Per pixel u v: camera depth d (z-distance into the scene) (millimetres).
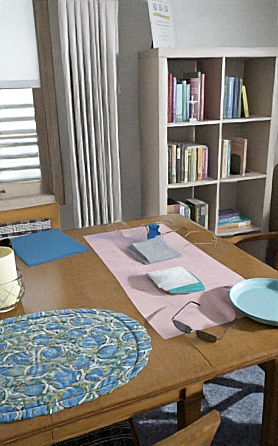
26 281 1344
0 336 1044
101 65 2282
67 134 2420
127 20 2336
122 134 2536
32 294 1260
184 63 2530
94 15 2155
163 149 2294
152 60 2203
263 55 2324
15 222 1766
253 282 1252
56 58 2270
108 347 988
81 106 2314
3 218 1754
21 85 2268
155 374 903
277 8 2627
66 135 2420
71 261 1486
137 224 1852
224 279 1321
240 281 1305
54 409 805
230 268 1398
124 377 890
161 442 605
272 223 3053
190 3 2428
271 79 2422
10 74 2235
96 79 2241
